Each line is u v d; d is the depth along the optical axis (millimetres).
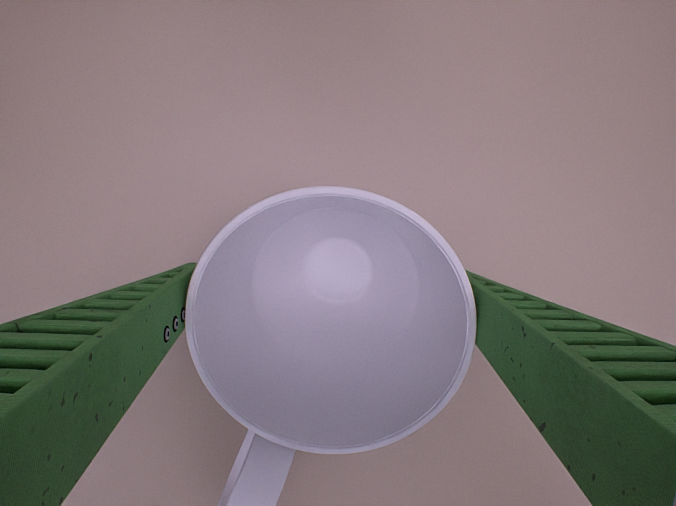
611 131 199
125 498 205
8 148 190
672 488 60
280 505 208
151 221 195
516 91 196
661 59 197
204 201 195
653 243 204
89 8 187
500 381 207
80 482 204
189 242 196
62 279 196
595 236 202
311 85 193
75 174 192
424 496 210
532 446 210
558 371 91
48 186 192
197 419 203
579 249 203
